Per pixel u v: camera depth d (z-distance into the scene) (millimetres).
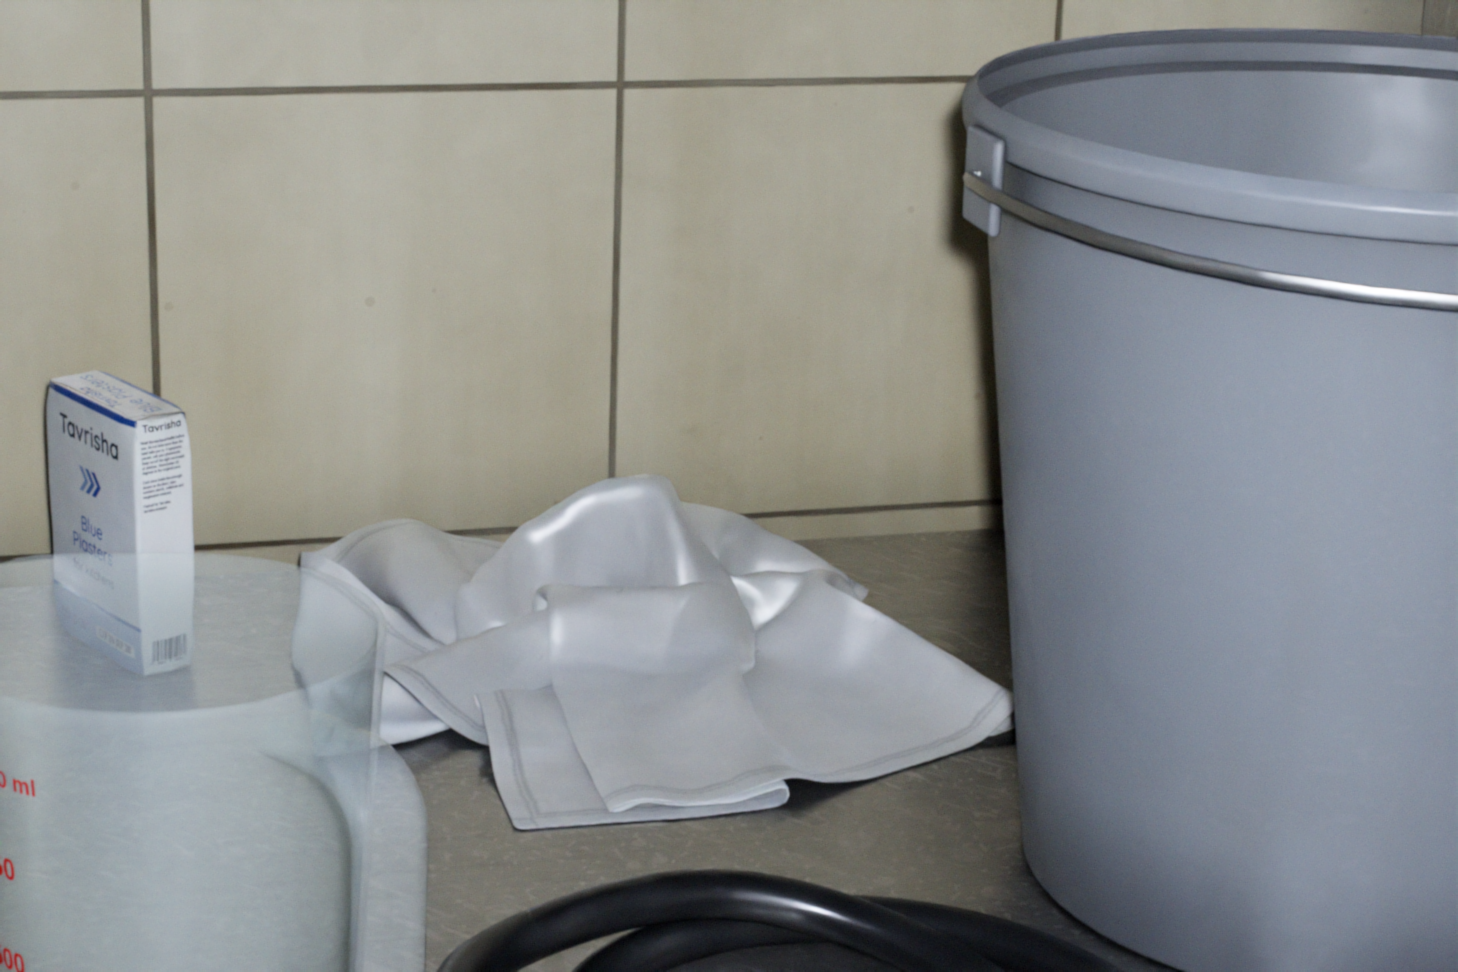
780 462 1330
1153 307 845
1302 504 842
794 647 1158
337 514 1281
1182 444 855
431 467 1286
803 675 1148
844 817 1029
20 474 1238
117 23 1189
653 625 1131
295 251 1239
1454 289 805
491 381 1281
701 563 1163
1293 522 845
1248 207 808
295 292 1244
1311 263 812
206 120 1211
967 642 1194
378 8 1216
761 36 1264
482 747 1076
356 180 1236
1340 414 827
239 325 1242
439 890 963
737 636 1141
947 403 1344
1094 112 1020
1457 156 1045
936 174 1306
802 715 1105
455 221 1254
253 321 1244
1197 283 832
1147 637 888
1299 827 884
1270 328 825
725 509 1331
